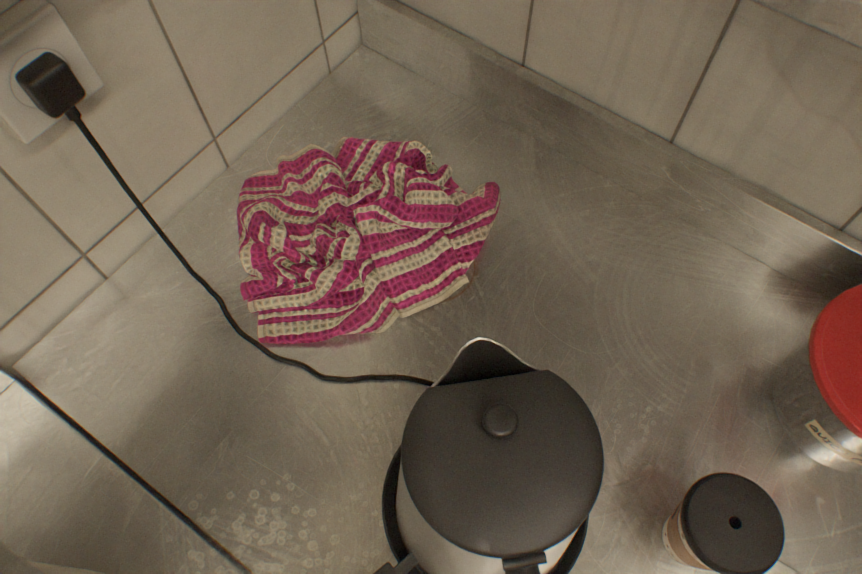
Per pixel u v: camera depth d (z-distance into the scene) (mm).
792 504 656
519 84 798
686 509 546
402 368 716
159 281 761
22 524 641
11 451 673
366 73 906
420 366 717
